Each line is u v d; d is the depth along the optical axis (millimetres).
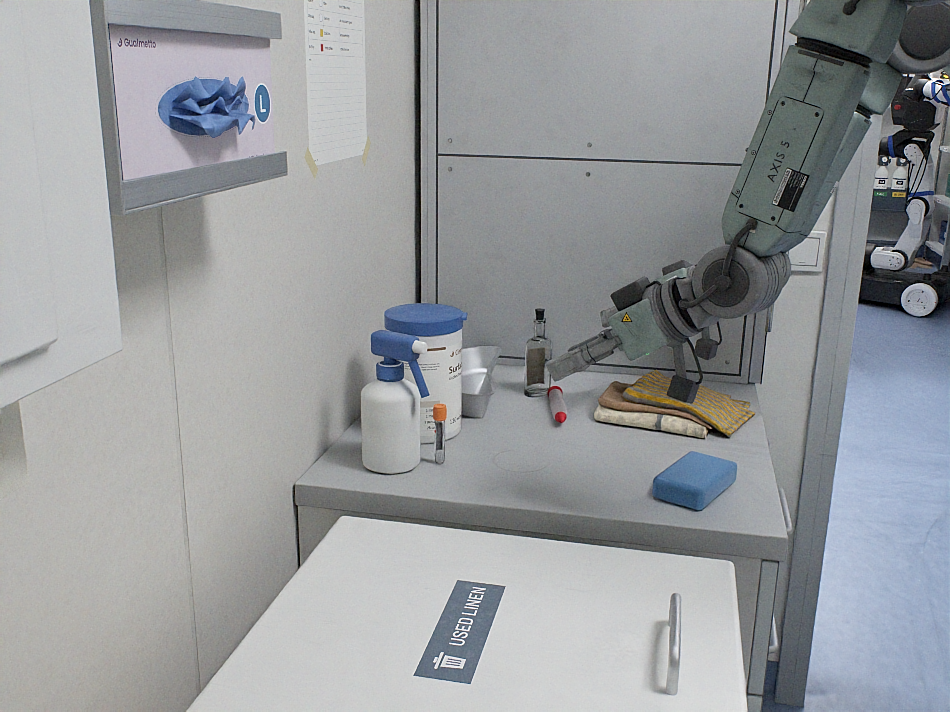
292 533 1144
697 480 1087
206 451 912
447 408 1249
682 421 1297
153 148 646
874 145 1770
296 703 752
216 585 955
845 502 3157
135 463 790
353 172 1261
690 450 1247
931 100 5486
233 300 944
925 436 3753
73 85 485
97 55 575
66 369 497
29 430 655
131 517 790
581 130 1464
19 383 462
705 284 912
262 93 805
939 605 2546
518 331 1577
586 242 1511
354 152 1256
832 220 1837
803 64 838
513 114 1480
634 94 1432
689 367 1531
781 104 859
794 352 1924
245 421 992
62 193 483
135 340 776
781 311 1907
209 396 910
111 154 591
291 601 896
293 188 1070
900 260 5822
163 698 866
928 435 3764
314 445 1195
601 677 790
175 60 665
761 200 880
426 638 841
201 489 908
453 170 1525
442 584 930
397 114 1434
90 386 720
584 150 1471
